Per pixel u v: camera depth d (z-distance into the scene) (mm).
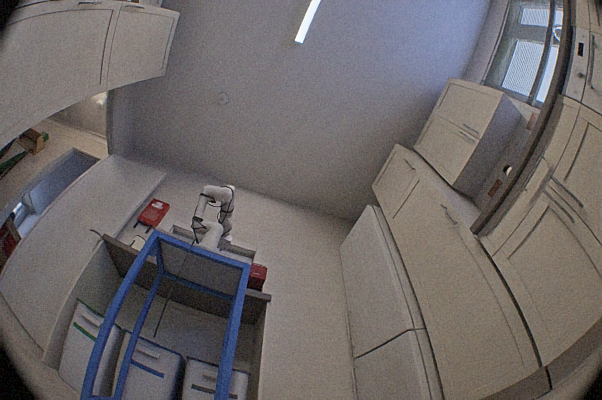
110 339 499
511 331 446
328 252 2107
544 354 228
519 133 1036
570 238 327
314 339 1304
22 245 456
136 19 789
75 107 1666
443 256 1002
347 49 1673
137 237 1123
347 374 1119
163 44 1250
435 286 974
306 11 1476
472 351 570
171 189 1954
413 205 1406
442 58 1645
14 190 640
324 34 1599
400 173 1678
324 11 1476
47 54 267
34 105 317
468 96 1300
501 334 483
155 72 1335
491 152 1188
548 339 249
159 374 510
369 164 2308
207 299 1053
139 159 2078
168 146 2135
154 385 456
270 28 1557
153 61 1242
